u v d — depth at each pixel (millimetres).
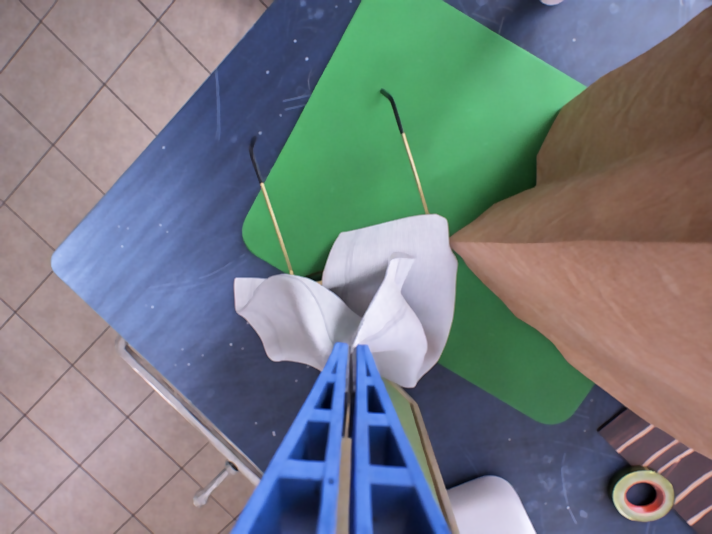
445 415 270
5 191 1056
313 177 253
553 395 261
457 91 241
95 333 1091
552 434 267
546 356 258
